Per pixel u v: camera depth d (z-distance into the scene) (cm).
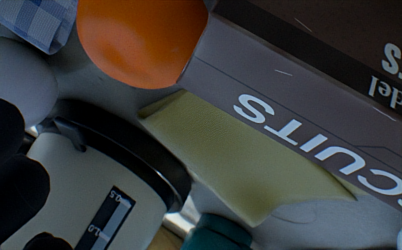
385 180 15.4
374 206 29.8
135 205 37.0
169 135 31.3
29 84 31.5
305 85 13.5
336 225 34.9
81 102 40.0
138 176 37.7
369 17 14.6
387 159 14.4
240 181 32.3
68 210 34.5
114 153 37.5
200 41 14.3
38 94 32.1
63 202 34.7
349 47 13.6
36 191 9.6
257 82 14.5
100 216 35.0
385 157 14.4
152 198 38.5
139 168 38.0
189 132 30.3
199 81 16.1
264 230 43.5
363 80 13.1
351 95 12.9
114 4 18.3
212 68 15.1
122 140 37.2
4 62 30.9
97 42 19.7
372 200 29.3
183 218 53.5
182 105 29.5
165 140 32.1
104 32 19.2
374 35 14.2
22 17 26.8
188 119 29.8
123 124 38.0
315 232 37.9
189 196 46.2
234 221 45.6
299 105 14.4
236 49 13.7
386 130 13.3
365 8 14.8
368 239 34.1
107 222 35.2
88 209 34.9
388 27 14.6
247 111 16.2
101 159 37.0
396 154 14.0
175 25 18.4
